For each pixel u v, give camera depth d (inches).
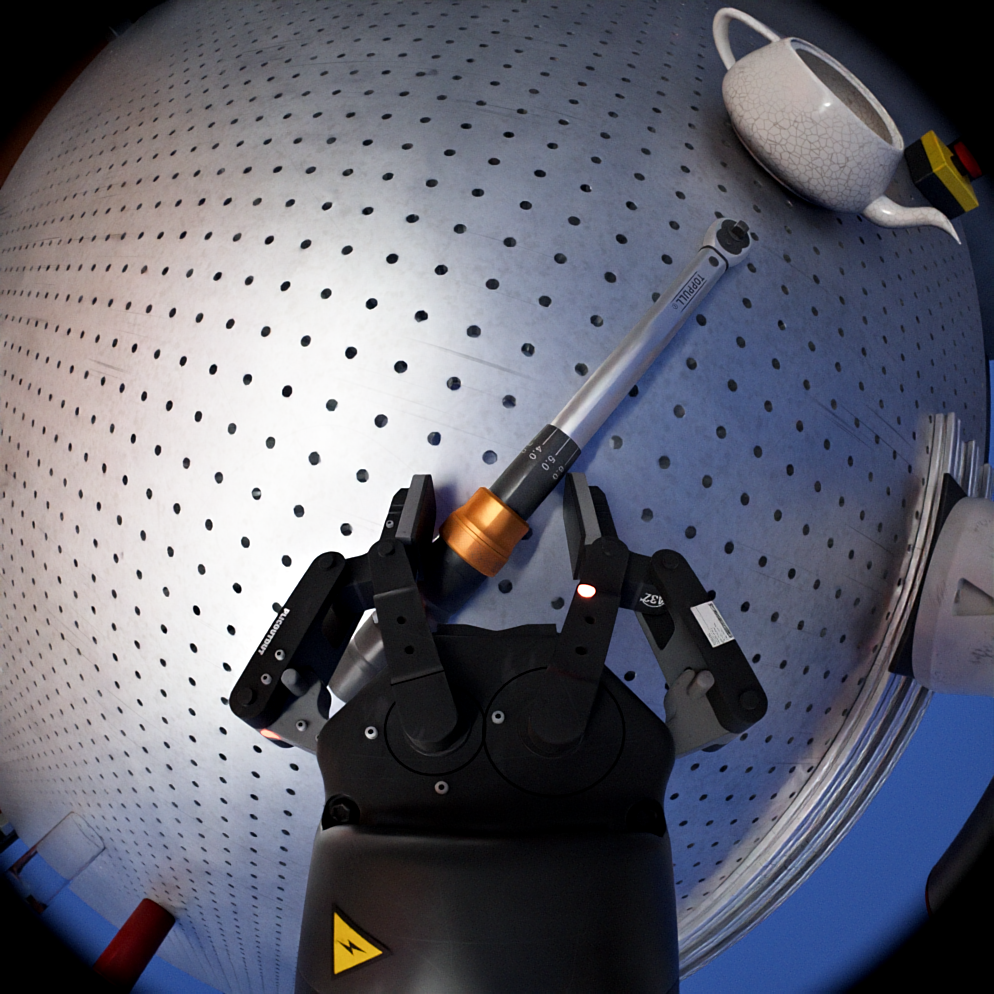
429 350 6.50
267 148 6.07
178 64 5.44
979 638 3.81
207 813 7.45
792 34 14.33
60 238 6.08
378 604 3.87
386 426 6.61
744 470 6.62
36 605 7.04
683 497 6.67
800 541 6.72
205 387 6.55
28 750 7.76
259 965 8.64
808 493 6.64
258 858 7.57
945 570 5.14
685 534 7.06
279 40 5.57
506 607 6.83
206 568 6.83
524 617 6.84
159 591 6.89
